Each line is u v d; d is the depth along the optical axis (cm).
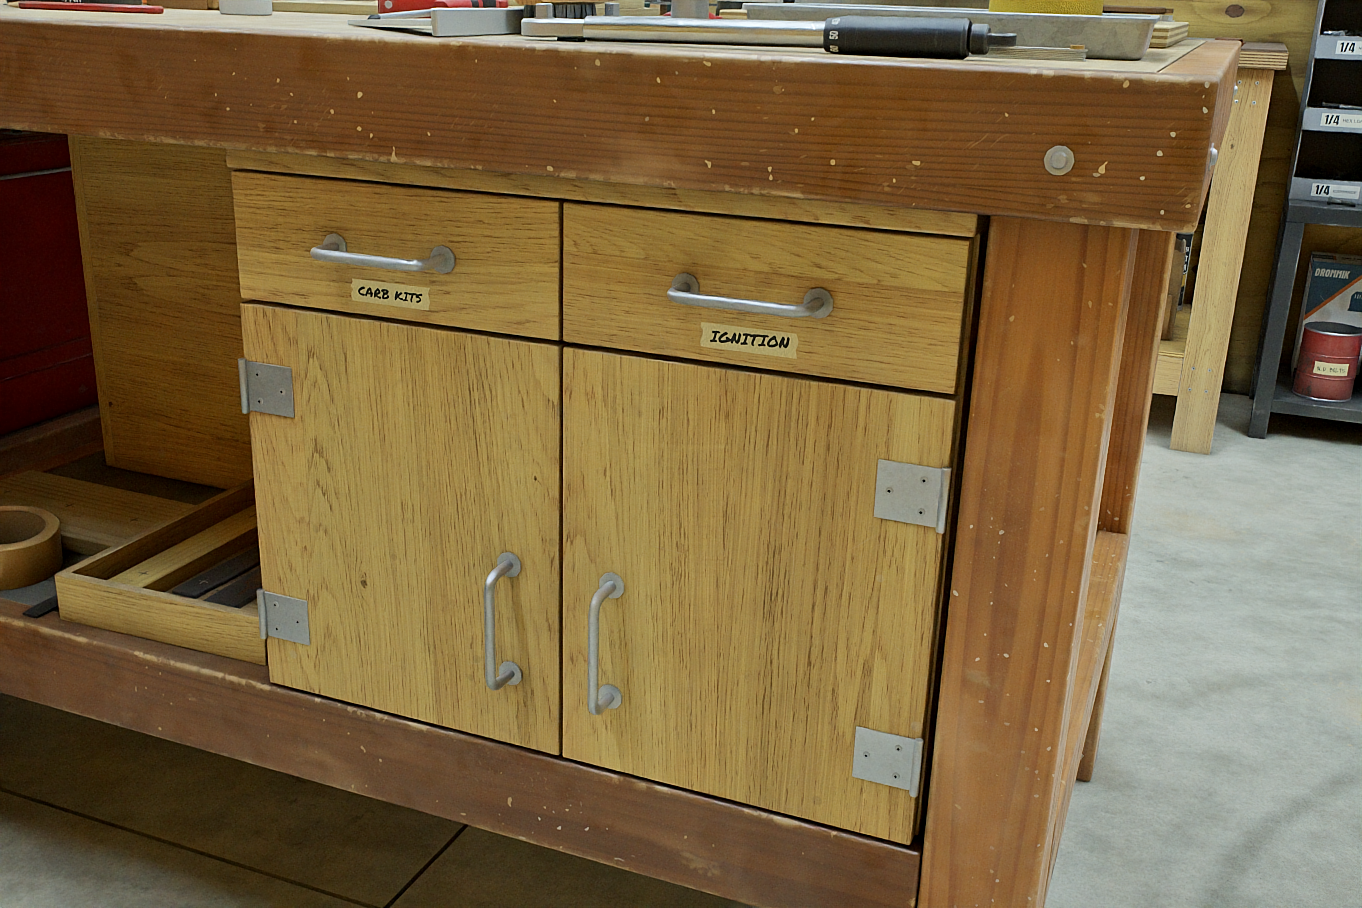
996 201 83.2
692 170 90.2
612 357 101.4
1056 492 91.2
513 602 111.8
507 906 152.0
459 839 163.6
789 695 104.2
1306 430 332.1
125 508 161.0
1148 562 250.9
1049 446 90.4
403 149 98.2
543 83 92.5
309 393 113.4
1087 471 90.0
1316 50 304.1
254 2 136.3
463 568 112.7
